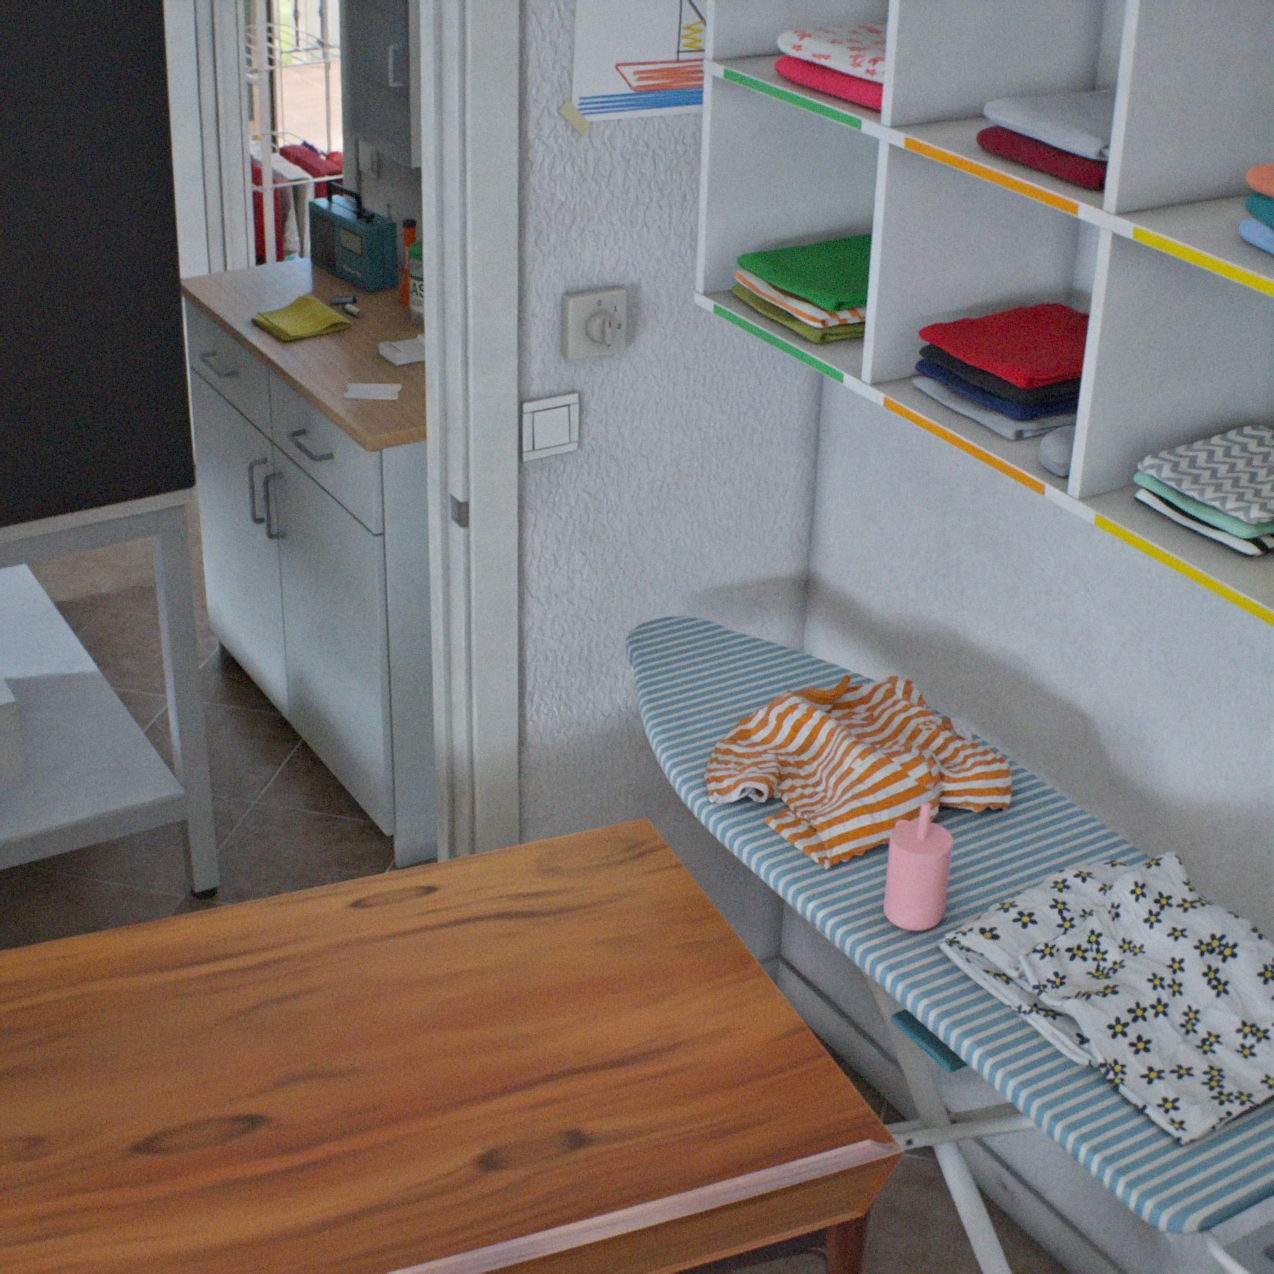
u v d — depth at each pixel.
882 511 2.816
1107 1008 1.984
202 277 3.920
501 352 2.552
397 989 2.216
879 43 2.275
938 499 2.700
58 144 2.825
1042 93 2.216
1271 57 1.891
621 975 2.251
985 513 2.621
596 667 2.873
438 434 2.618
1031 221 2.289
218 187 4.953
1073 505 2.014
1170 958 2.036
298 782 3.897
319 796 3.857
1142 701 2.441
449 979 2.235
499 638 2.744
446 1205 1.924
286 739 4.035
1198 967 2.025
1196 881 2.428
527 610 2.764
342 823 3.779
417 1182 1.951
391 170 3.962
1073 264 2.353
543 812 2.937
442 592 2.728
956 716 2.777
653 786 3.031
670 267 2.646
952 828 2.353
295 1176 1.951
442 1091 2.070
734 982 2.245
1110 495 2.022
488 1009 2.191
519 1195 1.940
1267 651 2.239
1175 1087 1.934
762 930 3.299
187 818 3.459
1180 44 1.822
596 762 2.950
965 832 2.347
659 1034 2.162
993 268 2.289
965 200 2.224
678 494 2.817
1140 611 2.408
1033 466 2.079
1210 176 1.916
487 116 2.397
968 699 2.745
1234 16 1.843
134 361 3.033
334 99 8.687
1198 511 1.929
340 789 3.881
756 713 2.540
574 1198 1.939
